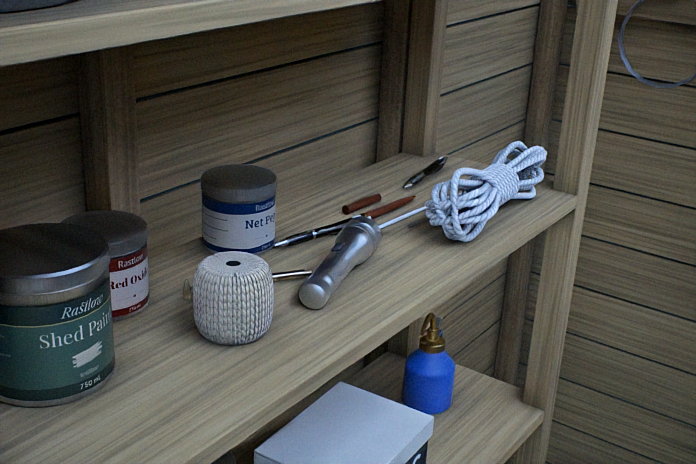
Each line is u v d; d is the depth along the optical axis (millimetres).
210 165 1146
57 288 710
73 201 979
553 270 1340
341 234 1019
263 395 778
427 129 1403
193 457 698
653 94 1802
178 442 712
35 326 716
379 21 1376
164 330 874
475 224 1138
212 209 1021
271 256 1044
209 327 843
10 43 473
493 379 1502
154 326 880
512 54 1797
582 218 1324
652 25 1764
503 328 2119
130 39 539
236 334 844
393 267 1032
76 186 977
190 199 1131
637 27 1782
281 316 911
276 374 810
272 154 1253
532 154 1225
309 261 1036
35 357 727
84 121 950
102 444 705
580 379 2090
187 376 800
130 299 887
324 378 832
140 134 1034
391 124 1430
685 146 1806
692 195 1816
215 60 1103
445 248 1089
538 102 1902
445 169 1364
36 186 933
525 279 2062
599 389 2069
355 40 1337
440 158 1355
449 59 1589
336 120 1351
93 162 961
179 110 1075
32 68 893
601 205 1935
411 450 1177
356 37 1337
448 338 1902
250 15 620
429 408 1392
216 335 844
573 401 2119
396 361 1541
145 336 862
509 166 1189
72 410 745
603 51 1213
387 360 1543
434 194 1078
